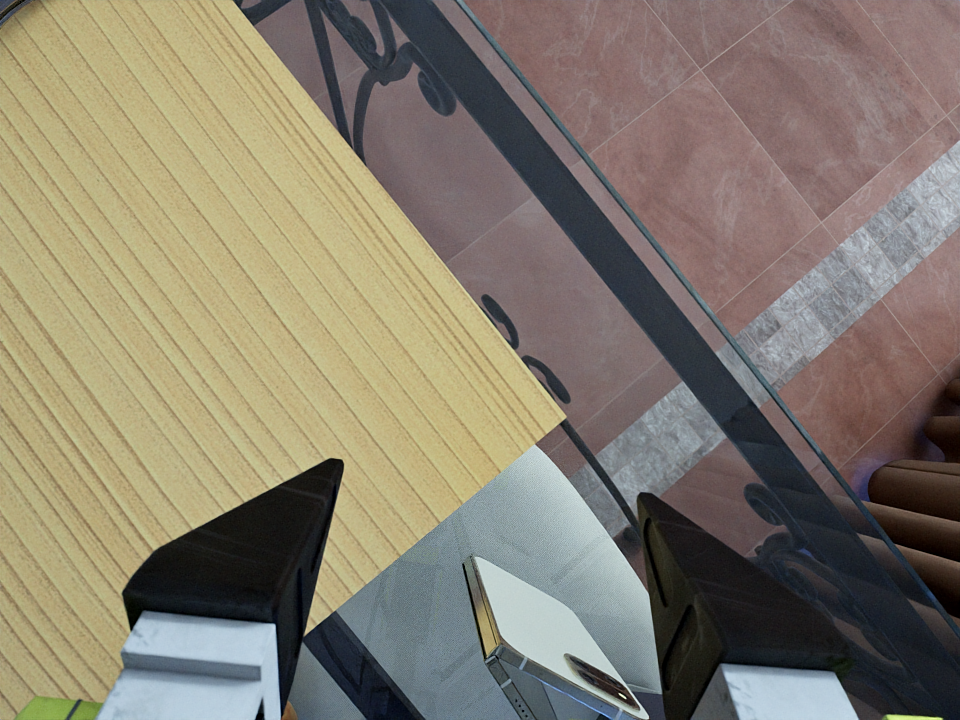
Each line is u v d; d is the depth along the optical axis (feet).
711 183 4.051
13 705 1.162
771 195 4.092
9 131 1.239
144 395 1.232
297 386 1.266
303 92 1.312
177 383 1.240
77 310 1.229
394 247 1.309
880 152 4.209
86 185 1.248
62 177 1.244
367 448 1.273
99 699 1.180
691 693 0.397
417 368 1.296
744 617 0.389
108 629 1.192
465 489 1.289
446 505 1.282
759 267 4.045
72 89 1.259
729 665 0.367
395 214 1.315
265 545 0.394
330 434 1.267
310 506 0.450
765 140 4.117
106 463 1.214
